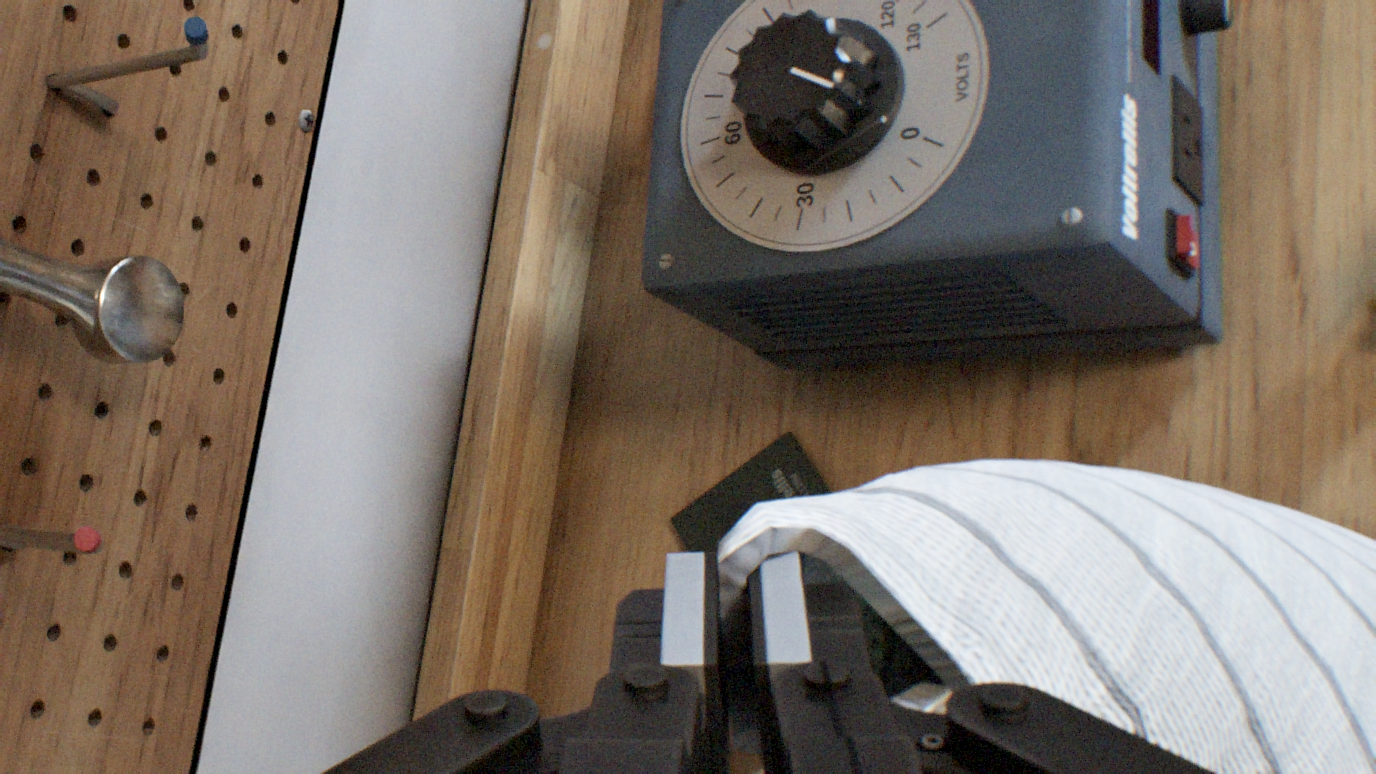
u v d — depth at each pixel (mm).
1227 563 315
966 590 257
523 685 771
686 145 650
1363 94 617
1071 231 545
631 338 792
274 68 658
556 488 795
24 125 570
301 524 702
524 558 774
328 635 712
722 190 634
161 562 610
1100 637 277
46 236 576
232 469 636
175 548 615
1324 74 628
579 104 816
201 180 629
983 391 676
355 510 727
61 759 575
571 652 764
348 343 726
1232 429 613
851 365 706
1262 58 644
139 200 607
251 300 646
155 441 609
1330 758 316
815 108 583
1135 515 304
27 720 565
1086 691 271
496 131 806
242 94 645
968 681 250
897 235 584
